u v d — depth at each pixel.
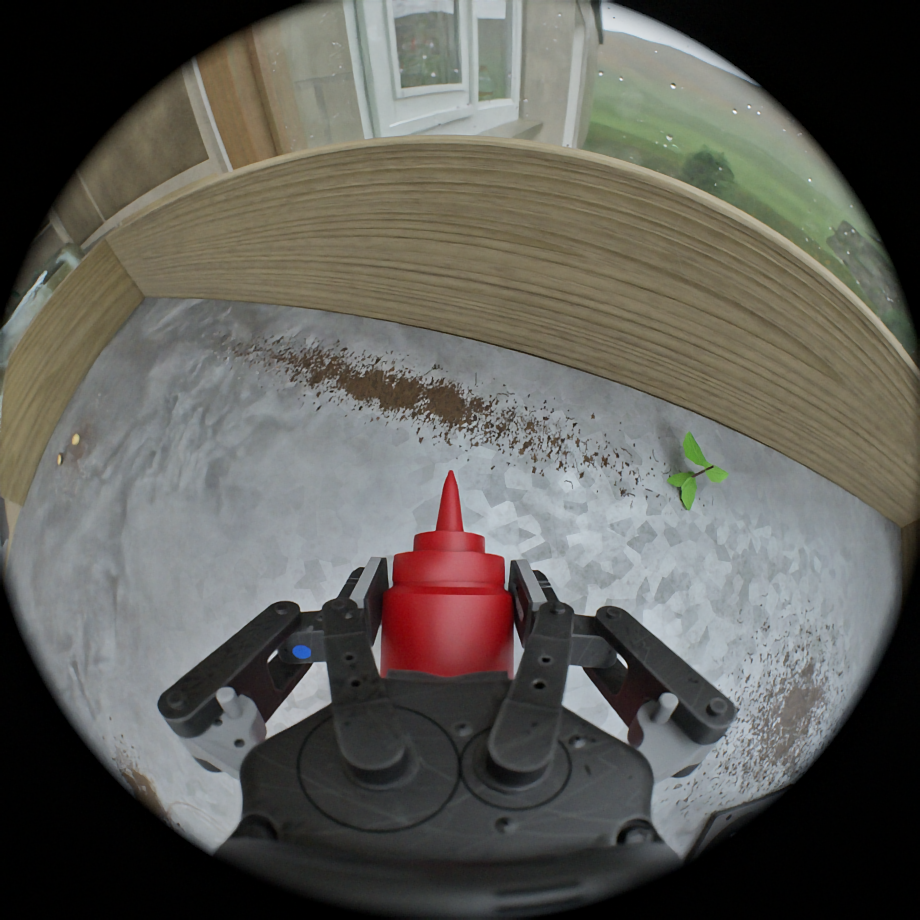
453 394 0.207
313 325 0.247
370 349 0.230
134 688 0.112
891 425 0.085
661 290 0.137
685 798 0.082
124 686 0.110
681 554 0.155
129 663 0.120
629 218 0.112
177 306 0.298
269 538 0.168
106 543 0.161
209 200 0.160
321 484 0.183
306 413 0.206
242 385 0.222
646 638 0.074
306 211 0.164
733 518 0.161
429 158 0.118
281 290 0.246
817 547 0.142
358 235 0.175
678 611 0.141
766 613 0.130
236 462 0.192
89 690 0.097
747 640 0.125
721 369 0.156
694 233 0.102
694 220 0.096
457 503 0.143
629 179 0.096
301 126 0.178
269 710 0.064
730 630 0.130
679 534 0.161
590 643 0.086
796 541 0.147
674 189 0.089
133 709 0.103
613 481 0.178
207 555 0.162
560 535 0.166
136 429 0.211
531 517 0.171
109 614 0.135
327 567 0.161
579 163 0.099
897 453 0.091
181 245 0.214
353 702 0.051
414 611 0.103
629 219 0.113
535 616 0.099
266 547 0.166
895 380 0.067
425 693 0.062
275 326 0.252
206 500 0.179
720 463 0.179
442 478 0.183
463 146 0.108
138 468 0.192
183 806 0.071
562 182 0.110
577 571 0.156
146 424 0.213
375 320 0.245
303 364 0.226
